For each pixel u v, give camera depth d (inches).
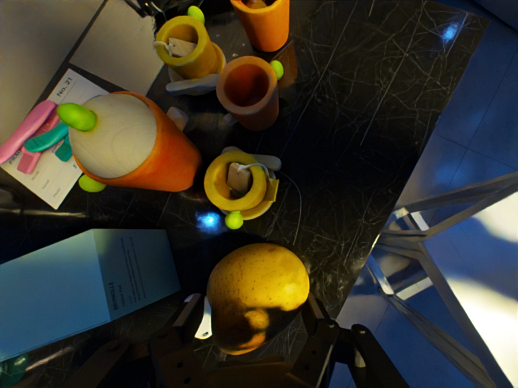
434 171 37.56
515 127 37.16
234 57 8.31
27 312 4.95
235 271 5.15
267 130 7.77
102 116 4.58
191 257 7.44
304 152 7.52
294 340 6.75
